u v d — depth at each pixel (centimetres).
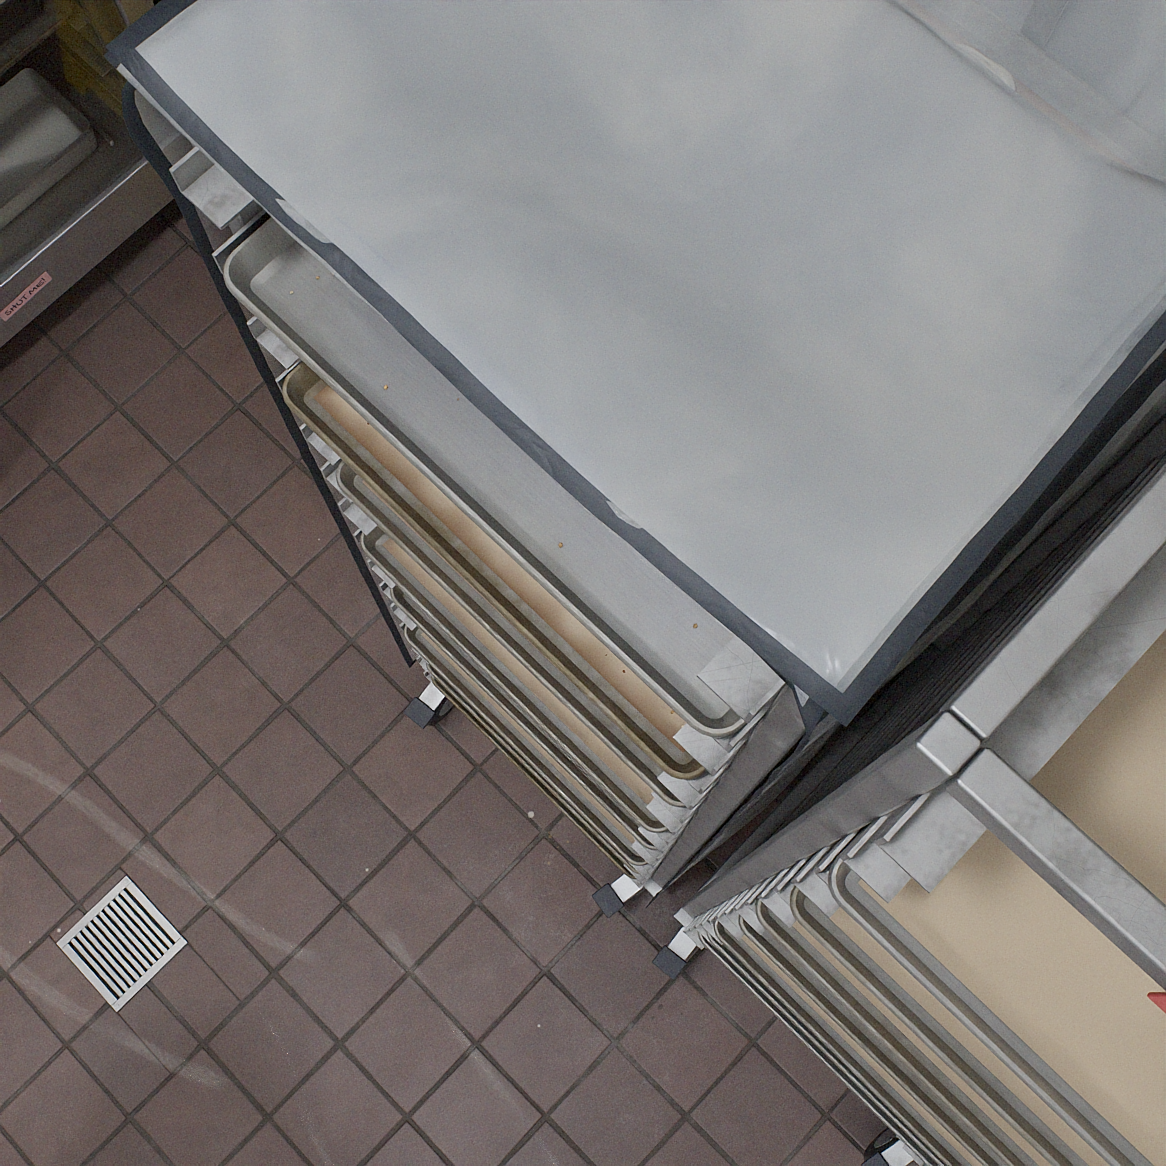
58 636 248.8
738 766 102.1
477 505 90.2
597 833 203.4
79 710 245.1
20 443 259.1
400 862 236.7
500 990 230.6
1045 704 76.3
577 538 89.8
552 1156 223.5
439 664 191.4
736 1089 225.6
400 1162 223.7
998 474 70.2
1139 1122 88.9
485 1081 226.8
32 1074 228.6
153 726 244.0
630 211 96.1
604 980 230.7
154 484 256.4
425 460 90.2
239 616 249.0
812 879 103.9
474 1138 224.4
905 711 167.3
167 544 253.1
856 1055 167.5
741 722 84.1
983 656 126.7
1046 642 67.8
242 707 244.6
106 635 248.8
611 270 95.0
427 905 234.6
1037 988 91.3
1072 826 65.4
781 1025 228.1
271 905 235.2
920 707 146.1
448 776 240.4
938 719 67.1
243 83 77.4
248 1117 226.1
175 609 249.7
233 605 249.6
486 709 190.0
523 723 167.0
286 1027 229.8
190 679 246.2
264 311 92.6
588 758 147.1
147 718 244.6
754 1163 222.5
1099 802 94.5
